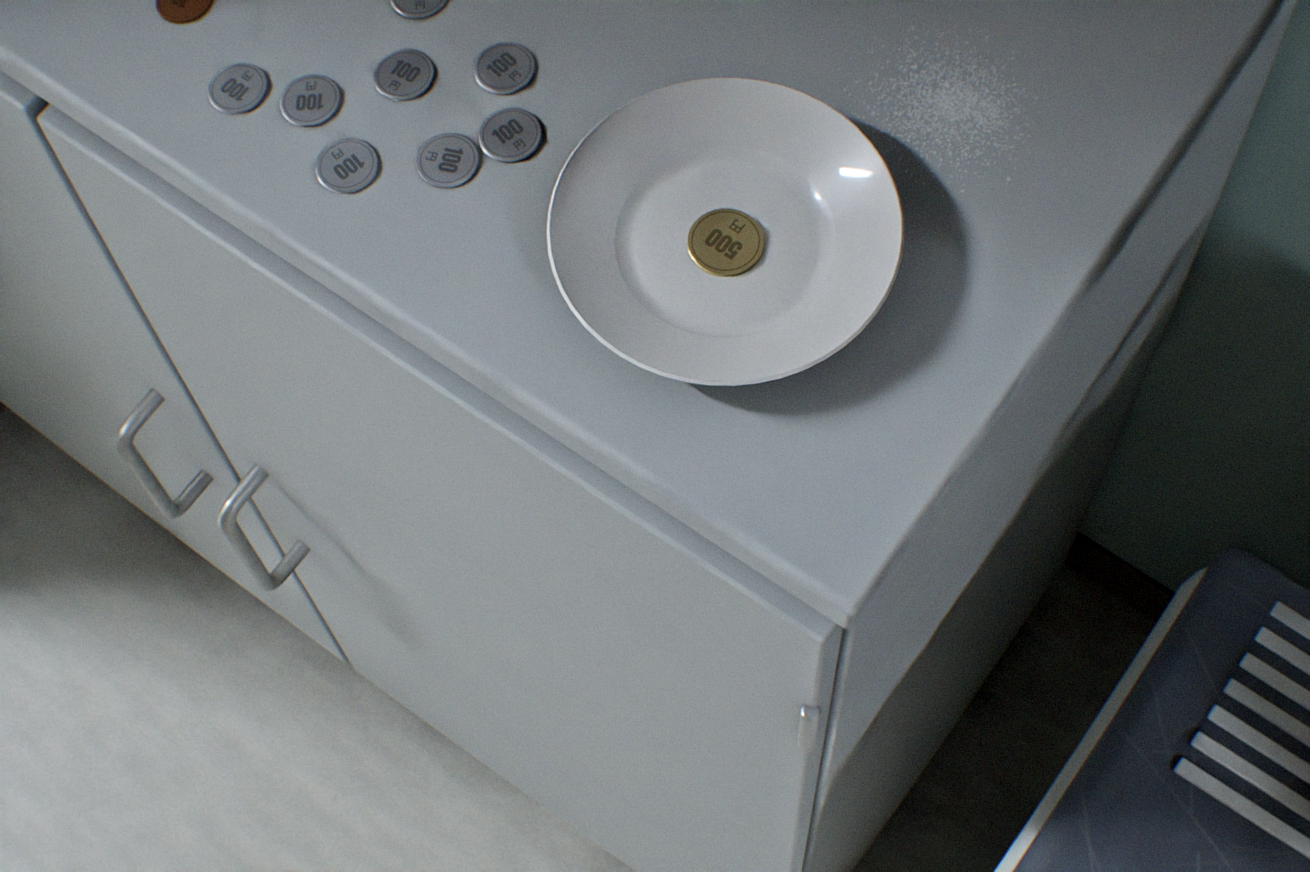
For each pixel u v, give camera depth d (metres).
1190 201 0.846
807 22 0.709
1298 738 0.789
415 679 1.243
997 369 0.648
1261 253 0.992
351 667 1.451
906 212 0.674
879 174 0.661
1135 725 0.798
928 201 0.676
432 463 0.768
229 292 0.757
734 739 0.822
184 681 1.451
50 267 0.946
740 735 0.809
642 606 0.741
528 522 0.747
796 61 0.702
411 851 1.390
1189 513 1.275
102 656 1.461
